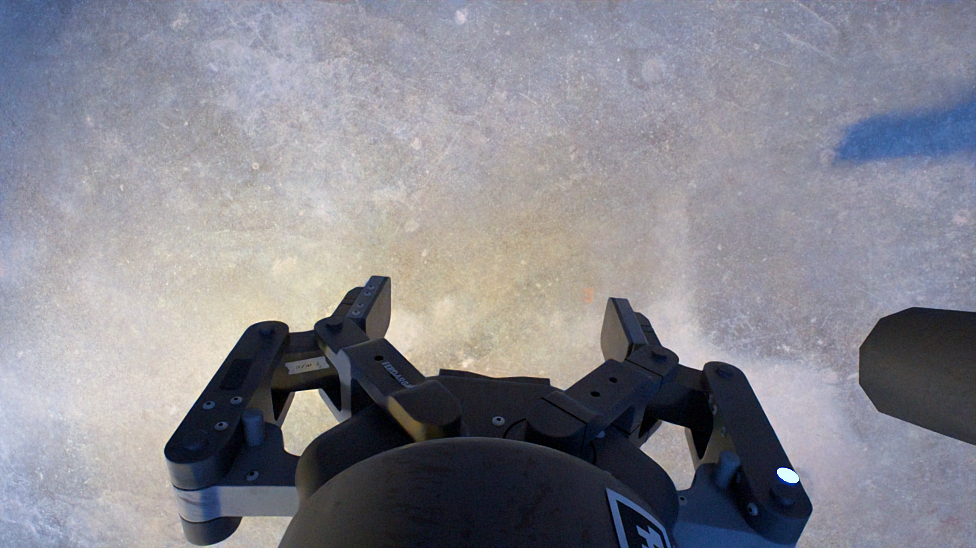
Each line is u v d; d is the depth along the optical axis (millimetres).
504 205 376
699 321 368
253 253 410
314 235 401
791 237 350
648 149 355
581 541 65
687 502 113
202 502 106
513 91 363
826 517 375
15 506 488
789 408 367
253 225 407
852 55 328
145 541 470
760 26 334
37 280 445
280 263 408
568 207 369
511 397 132
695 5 337
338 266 401
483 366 396
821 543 379
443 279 391
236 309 420
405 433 113
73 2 401
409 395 115
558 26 352
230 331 424
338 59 377
